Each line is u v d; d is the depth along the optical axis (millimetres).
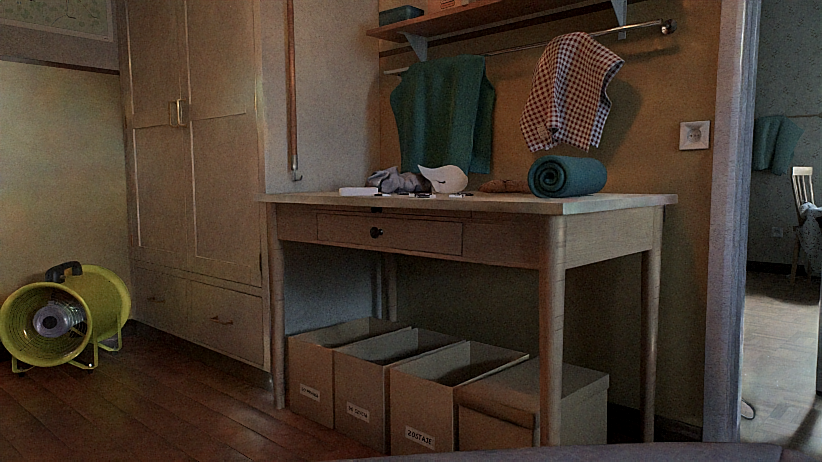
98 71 2948
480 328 2286
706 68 1672
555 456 227
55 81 2817
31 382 2432
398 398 1707
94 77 2937
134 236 3041
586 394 1581
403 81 2316
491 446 1490
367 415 1808
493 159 2189
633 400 1884
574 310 2003
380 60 2564
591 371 1695
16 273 2747
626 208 1569
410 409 1677
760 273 5002
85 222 2942
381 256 2646
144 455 1780
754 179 5068
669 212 1766
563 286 1320
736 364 1709
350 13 2434
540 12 2015
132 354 2790
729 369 1685
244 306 2345
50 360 2455
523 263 1360
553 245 1289
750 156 1666
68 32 2844
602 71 1736
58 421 2040
